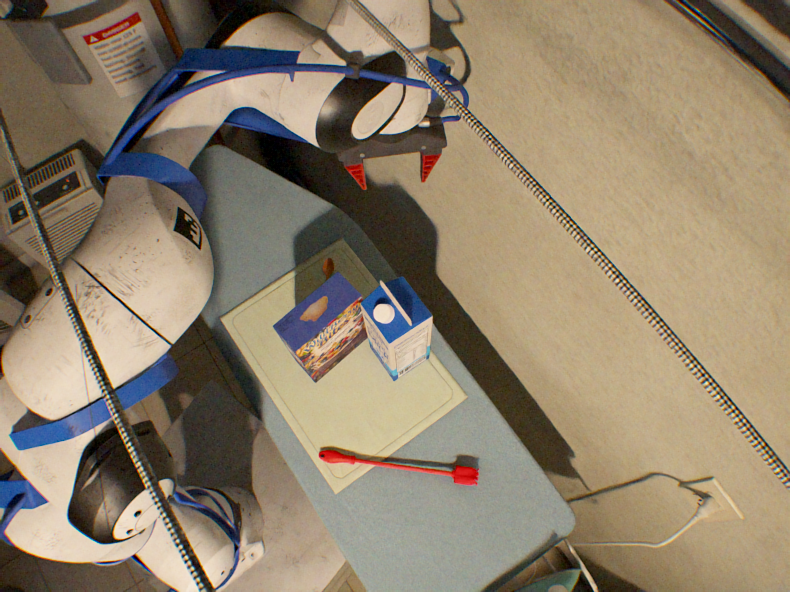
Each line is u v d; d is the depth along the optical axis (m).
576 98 0.553
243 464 1.112
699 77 0.407
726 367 0.573
